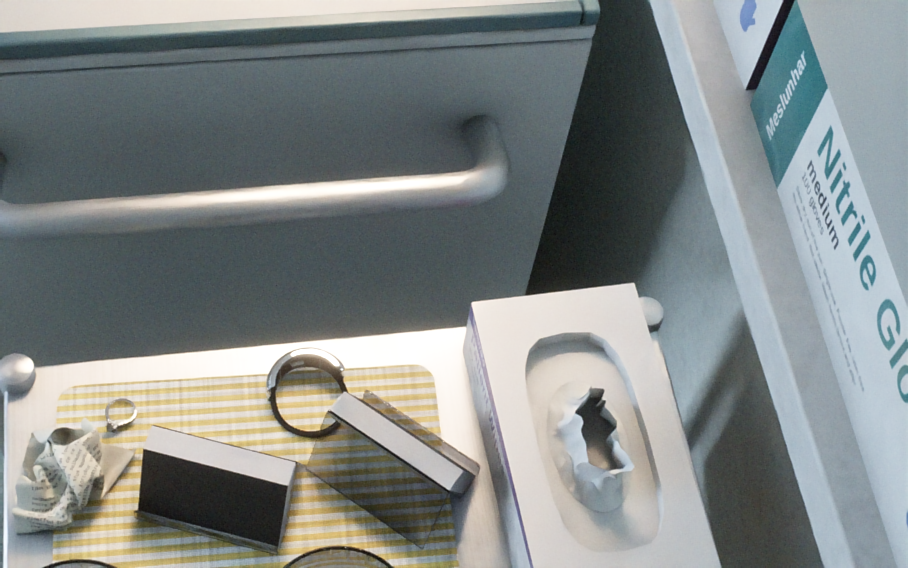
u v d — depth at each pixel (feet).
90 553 2.807
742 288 1.860
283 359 3.002
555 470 2.830
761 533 3.304
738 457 3.412
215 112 3.113
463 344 3.120
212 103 3.086
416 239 3.684
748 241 1.831
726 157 1.899
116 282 3.634
